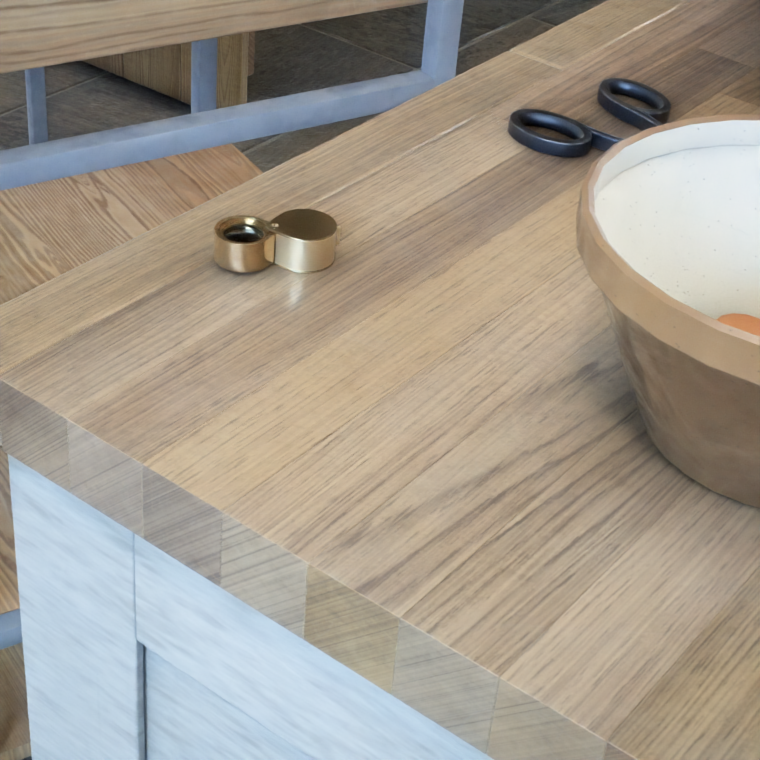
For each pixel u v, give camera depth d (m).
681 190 0.670
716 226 0.681
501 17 3.422
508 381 0.671
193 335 0.681
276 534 0.577
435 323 0.704
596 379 0.677
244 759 0.691
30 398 0.636
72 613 0.716
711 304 0.688
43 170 1.182
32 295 0.698
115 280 0.714
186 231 0.755
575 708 0.516
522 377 0.674
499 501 0.603
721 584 0.573
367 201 0.794
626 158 0.647
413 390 0.660
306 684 0.622
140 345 0.672
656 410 0.606
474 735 0.548
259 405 0.643
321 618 0.575
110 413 0.630
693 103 0.925
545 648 0.538
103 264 0.724
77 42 1.167
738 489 0.602
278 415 0.638
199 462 0.609
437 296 0.724
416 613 0.548
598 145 0.861
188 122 1.241
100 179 1.690
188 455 0.612
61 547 0.697
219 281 0.720
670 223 0.669
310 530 0.580
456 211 0.793
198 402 0.641
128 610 0.684
